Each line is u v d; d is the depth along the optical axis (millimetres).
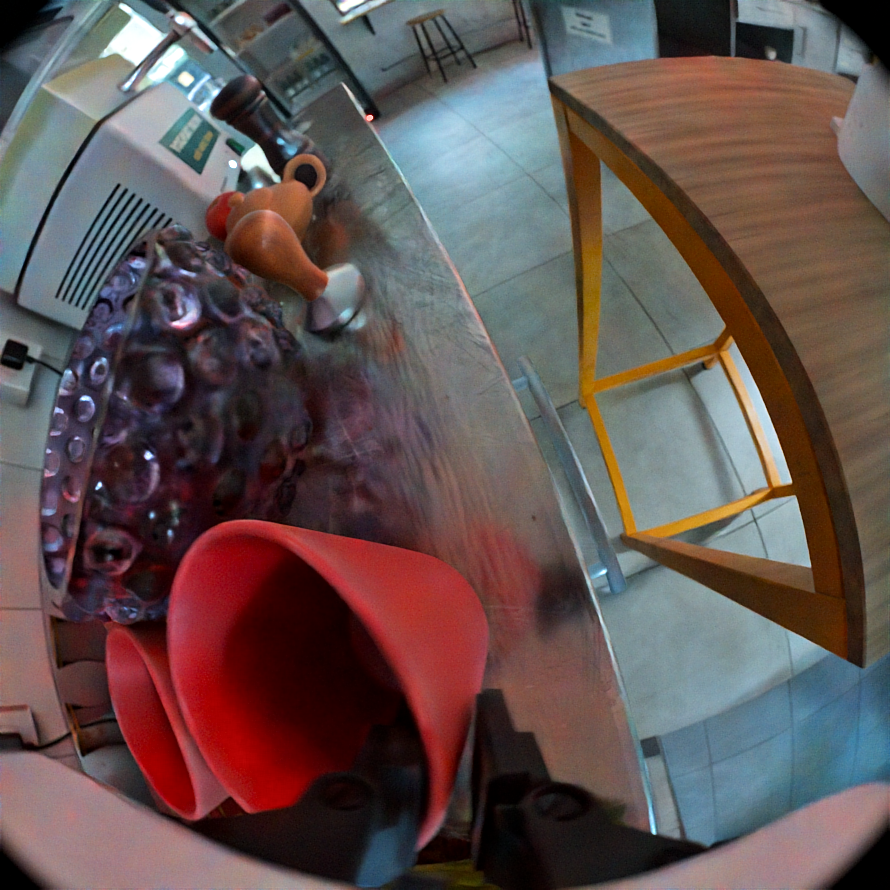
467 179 1400
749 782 488
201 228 329
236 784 71
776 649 603
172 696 92
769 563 178
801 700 507
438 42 1665
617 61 682
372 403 192
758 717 563
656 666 753
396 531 170
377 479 180
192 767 79
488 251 1256
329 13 1220
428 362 183
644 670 764
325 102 378
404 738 52
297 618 137
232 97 170
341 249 238
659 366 803
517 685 130
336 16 1262
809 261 94
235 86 164
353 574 69
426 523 164
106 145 172
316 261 248
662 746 670
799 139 92
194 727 80
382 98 2063
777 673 579
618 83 157
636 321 973
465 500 159
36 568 250
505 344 1145
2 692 129
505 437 157
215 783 85
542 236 1172
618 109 153
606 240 1062
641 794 93
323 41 1200
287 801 71
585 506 230
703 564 272
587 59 802
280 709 108
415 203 218
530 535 143
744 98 111
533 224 1199
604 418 965
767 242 106
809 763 394
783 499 692
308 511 196
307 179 276
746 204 112
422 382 181
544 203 1199
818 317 92
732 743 573
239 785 71
